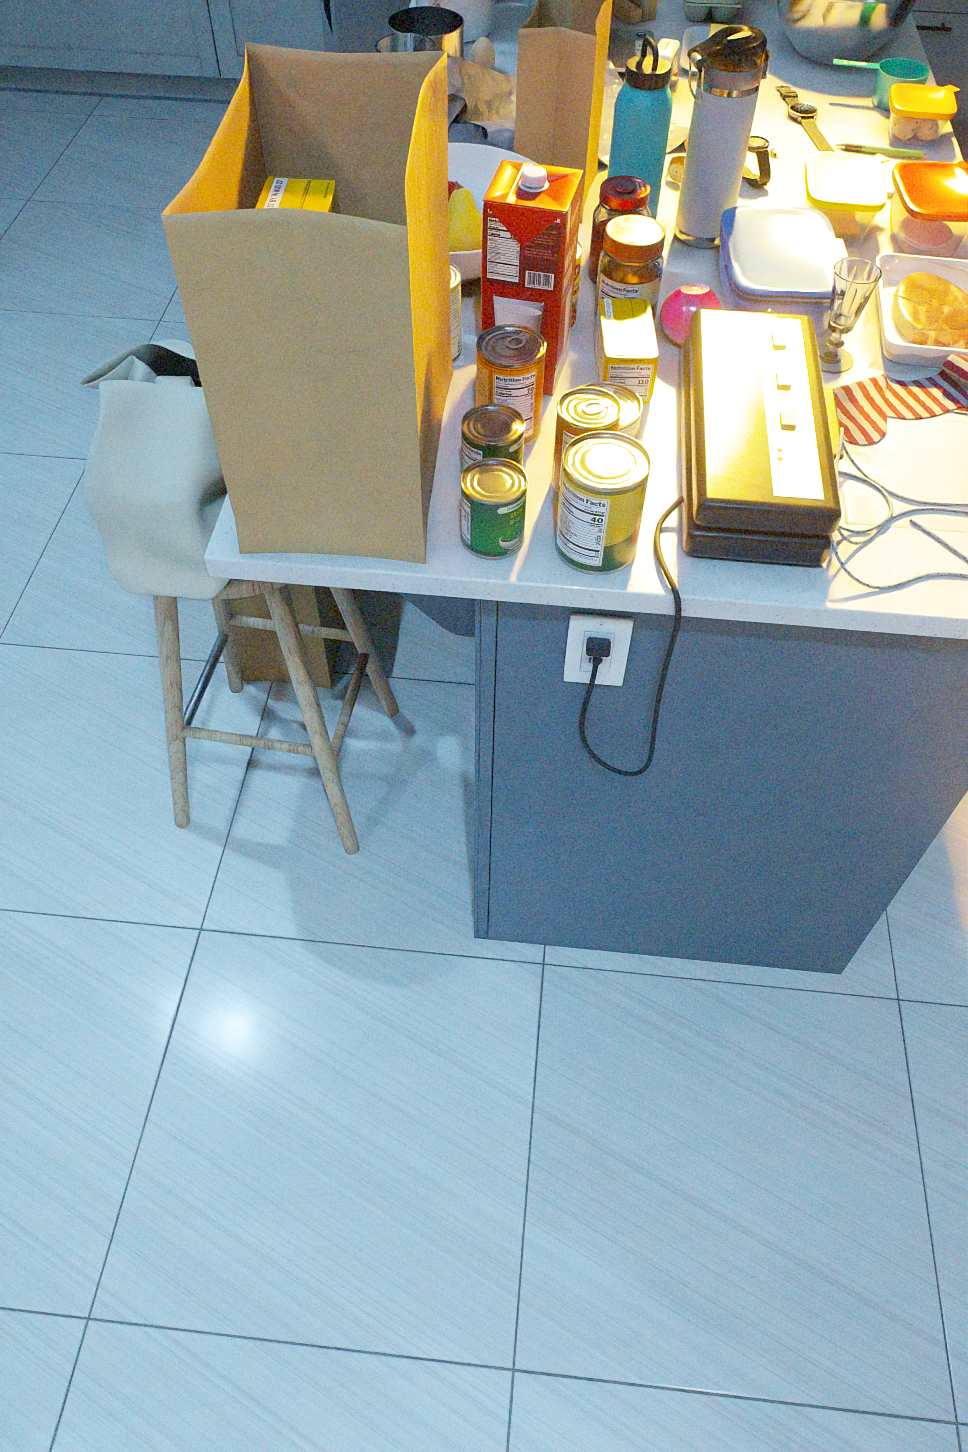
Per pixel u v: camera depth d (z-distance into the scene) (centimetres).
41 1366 145.1
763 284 130.5
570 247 115.6
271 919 185.7
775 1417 142.6
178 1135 163.7
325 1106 166.5
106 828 196.5
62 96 378.4
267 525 108.3
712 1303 150.6
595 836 152.7
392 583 110.5
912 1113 166.9
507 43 189.1
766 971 181.0
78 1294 150.3
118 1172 160.2
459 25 162.5
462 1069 170.3
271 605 152.7
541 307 118.4
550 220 110.2
